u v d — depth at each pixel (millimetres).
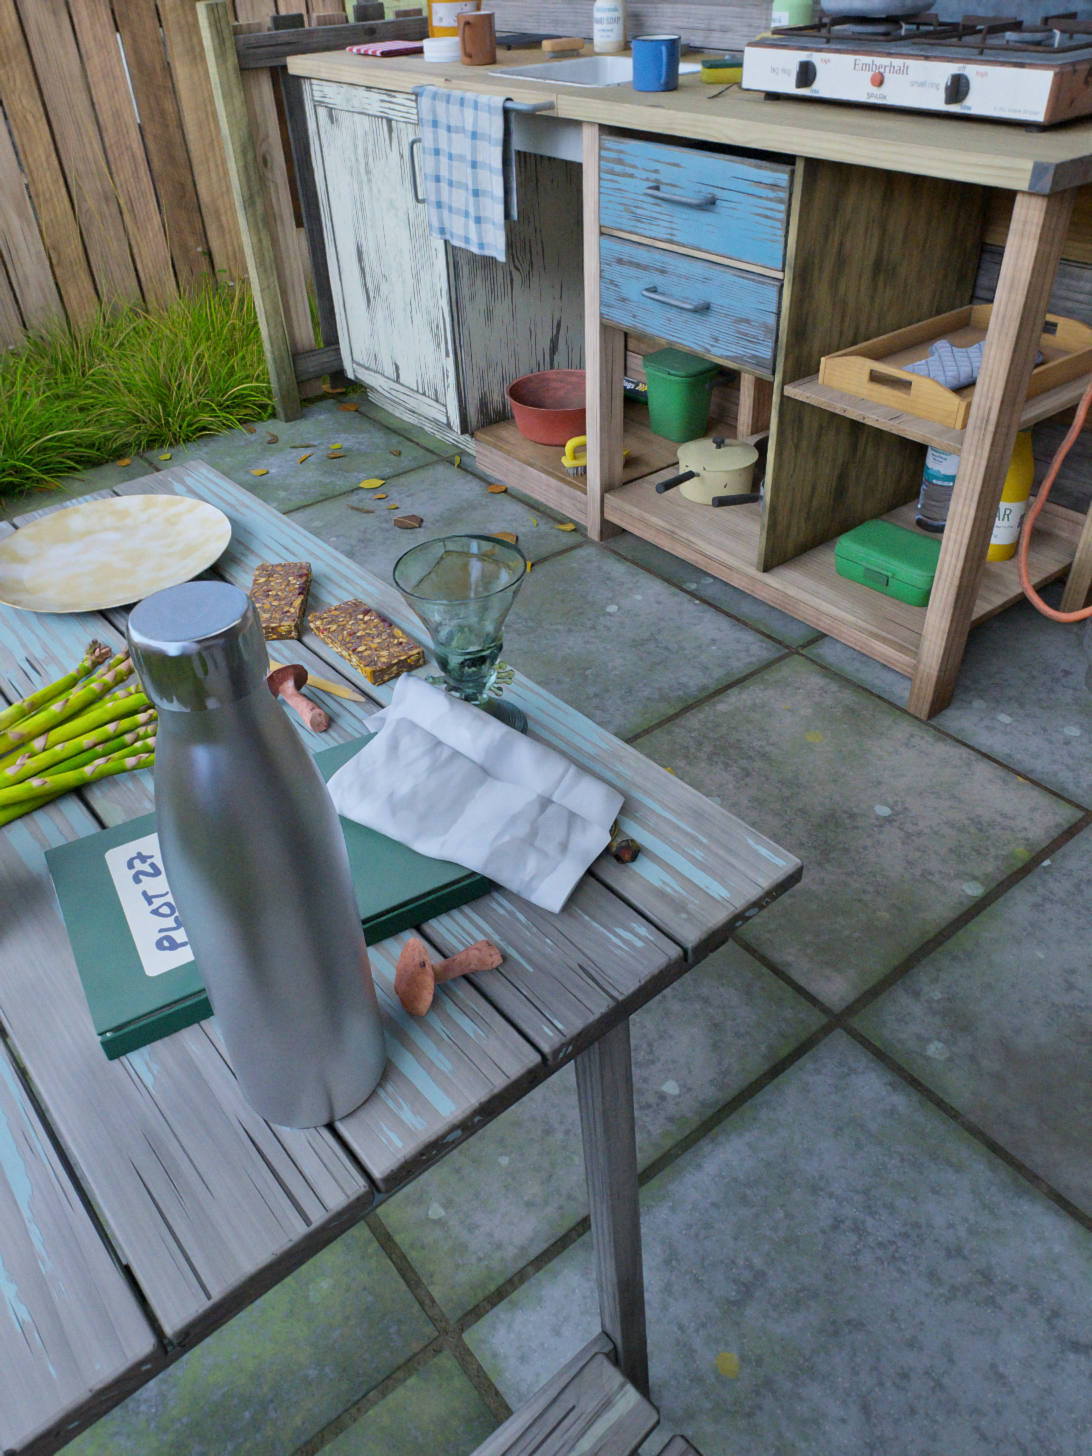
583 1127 752
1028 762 1751
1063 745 1782
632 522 2293
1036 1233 1141
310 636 831
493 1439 852
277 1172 478
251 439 2952
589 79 2319
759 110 1678
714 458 2222
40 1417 403
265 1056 457
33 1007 556
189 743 371
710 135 1672
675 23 2343
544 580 2279
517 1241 1154
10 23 2900
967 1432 997
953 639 1760
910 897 1526
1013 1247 1130
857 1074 1302
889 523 2016
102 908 584
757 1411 1017
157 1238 456
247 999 433
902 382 1773
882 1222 1157
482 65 2282
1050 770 1733
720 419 2722
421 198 2411
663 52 1808
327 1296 1116
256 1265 446
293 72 2571
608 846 624
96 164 3183
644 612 2162
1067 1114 1247
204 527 963
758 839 635
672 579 2261
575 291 2689
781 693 1926
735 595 2200
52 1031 543
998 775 1728
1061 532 2106
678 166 1785
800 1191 1188
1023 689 1909
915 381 1655
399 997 538
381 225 2589
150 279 3429
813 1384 1034
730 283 1798
